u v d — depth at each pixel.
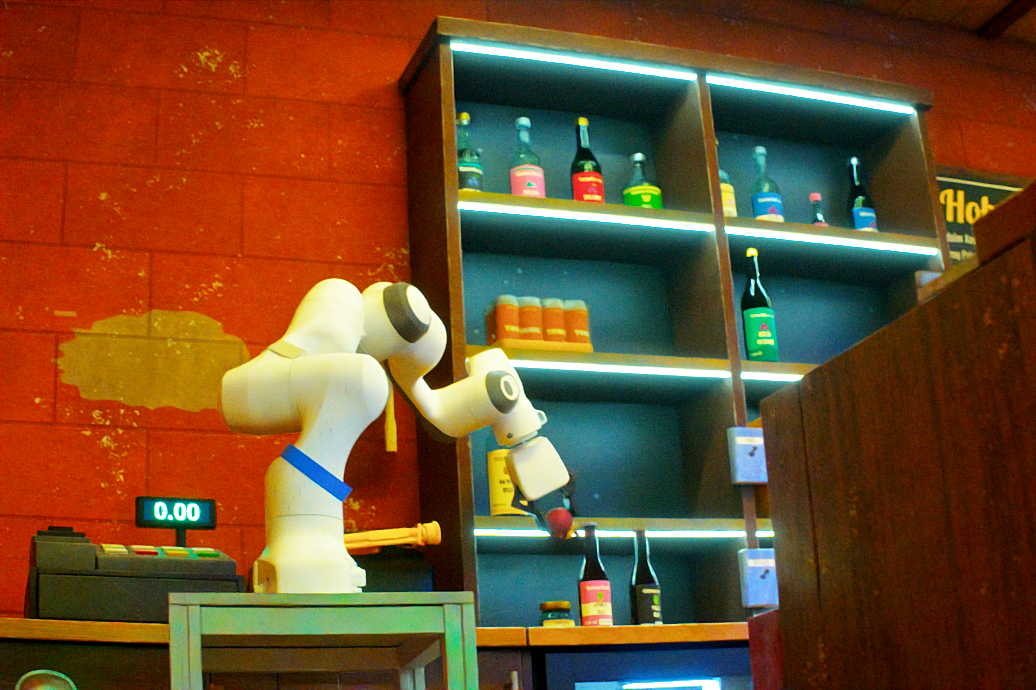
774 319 3.721
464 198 3.227
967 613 1.279
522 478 2.883
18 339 3.079
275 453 3.198
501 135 3.623
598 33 3.838
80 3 3.372
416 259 3.395
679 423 3.537
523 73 3.504
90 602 2.445
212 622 1.844
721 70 3.540
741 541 3.214
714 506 3.344
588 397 3.442
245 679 2.430
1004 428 1.250
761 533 3.223
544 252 3.528
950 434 1.326
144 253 3.238
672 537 3.208
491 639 2.572
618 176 3.699
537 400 3.431
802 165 3.908
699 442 3.434
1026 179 4.179
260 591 2.070
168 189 3.304
